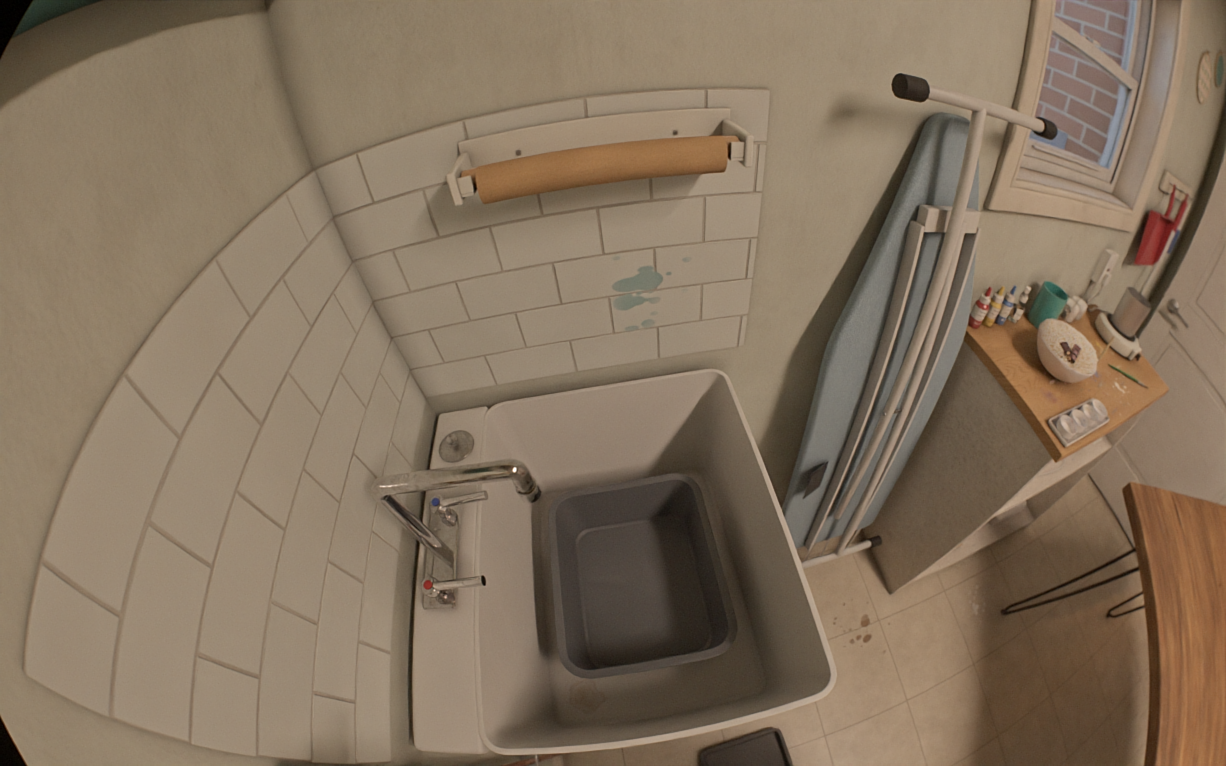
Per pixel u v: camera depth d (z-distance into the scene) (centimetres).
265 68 26.8
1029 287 81.4
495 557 61.9
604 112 45.2
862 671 107.1
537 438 83.7
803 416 101.2
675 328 72.9
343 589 37.9
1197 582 36.7
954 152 50.4
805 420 102.7
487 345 68.0
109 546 10.6
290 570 30.2
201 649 16.0
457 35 34.8
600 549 87.3
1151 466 99.8
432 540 51.6
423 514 60.9
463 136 43.6
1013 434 70.1
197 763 9.9
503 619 57.5
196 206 21.7
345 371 47.7
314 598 32.5
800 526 113.9
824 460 94.4
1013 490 70.4
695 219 58.4
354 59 32.8
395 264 53.7
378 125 39.8
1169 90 32.7
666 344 75.2
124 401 14.3
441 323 62.9
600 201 54.0
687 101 45.6
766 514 63.4
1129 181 60.9
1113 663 77.9
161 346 18.4
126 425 14.3
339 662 32.5
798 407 98.0
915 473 107.9
